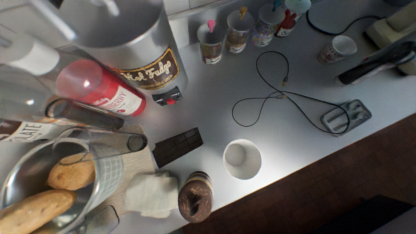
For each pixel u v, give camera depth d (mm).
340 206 1044
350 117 316
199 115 320
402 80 349
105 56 140
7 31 218
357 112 319
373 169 1122
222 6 304
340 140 304
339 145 301
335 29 397
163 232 254
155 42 152
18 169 203
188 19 301
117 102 233
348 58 368
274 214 1027
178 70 239
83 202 253
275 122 316
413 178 1103
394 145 1179
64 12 137
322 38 388
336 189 1078
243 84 344
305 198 1059
